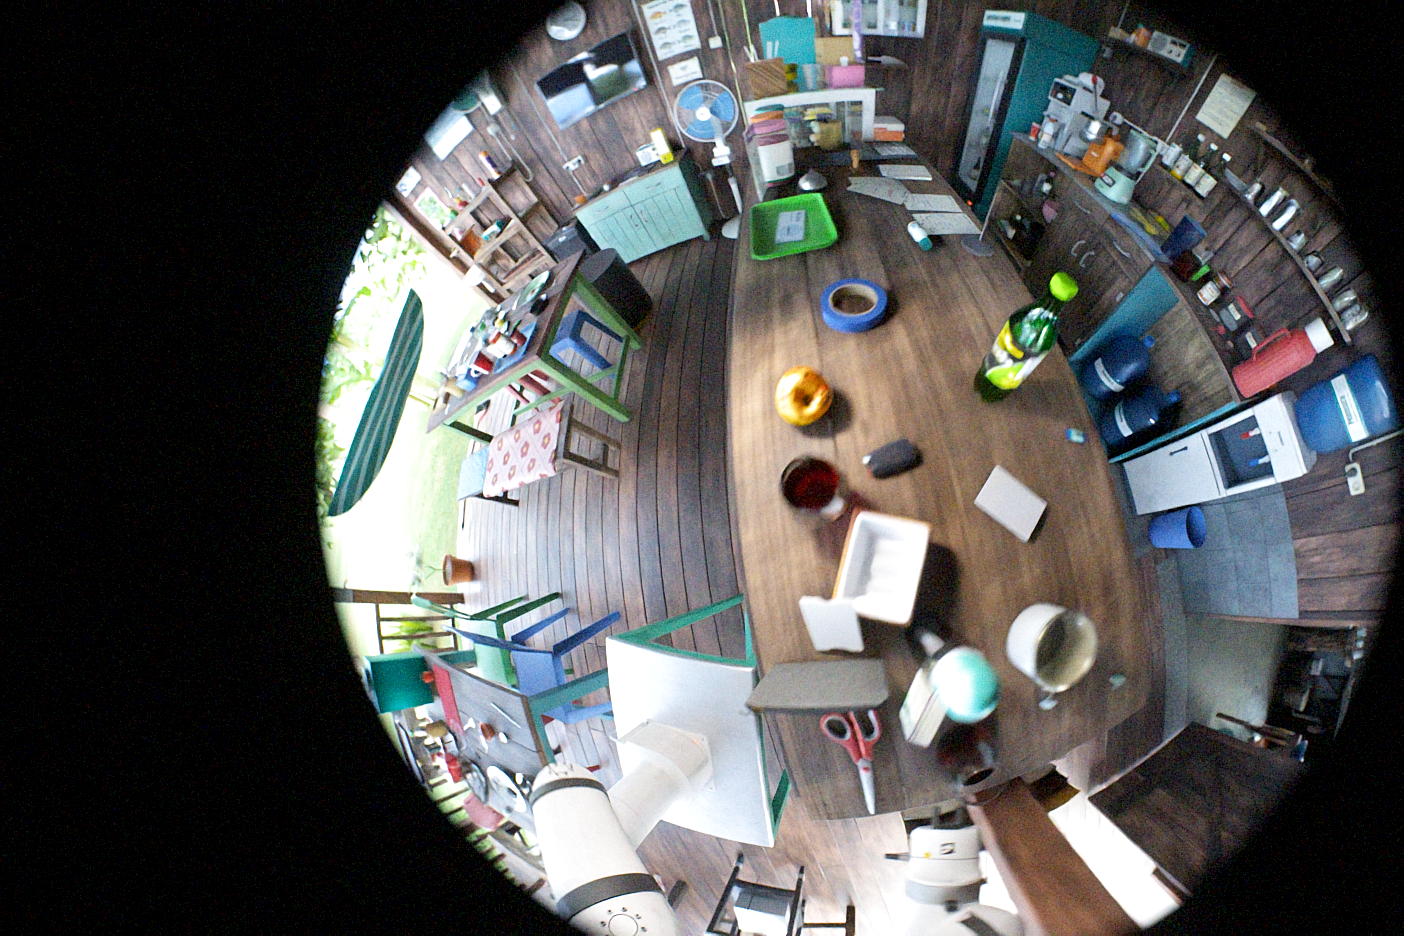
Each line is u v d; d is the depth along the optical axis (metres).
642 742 0.271
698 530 1.268
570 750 0.833
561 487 1.307
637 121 0.929
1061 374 0.454
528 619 1.062
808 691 0.245
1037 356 0.296
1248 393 0.536
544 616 1.082
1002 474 0.394
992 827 0.211
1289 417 0.406
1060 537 0.378
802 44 0.540
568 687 0.615
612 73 0.520
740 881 0.553
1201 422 0.757
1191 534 1.068
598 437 1.204
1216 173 0.372
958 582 0.363
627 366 1.530
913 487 0.398
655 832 0.721
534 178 0.862
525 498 1.278
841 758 0.292
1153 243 0.773
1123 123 0.682
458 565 0.966
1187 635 1.063
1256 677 0.849
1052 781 0.342
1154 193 0.791
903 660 0.335
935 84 1.107
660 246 1.736
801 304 0.487
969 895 0.088
